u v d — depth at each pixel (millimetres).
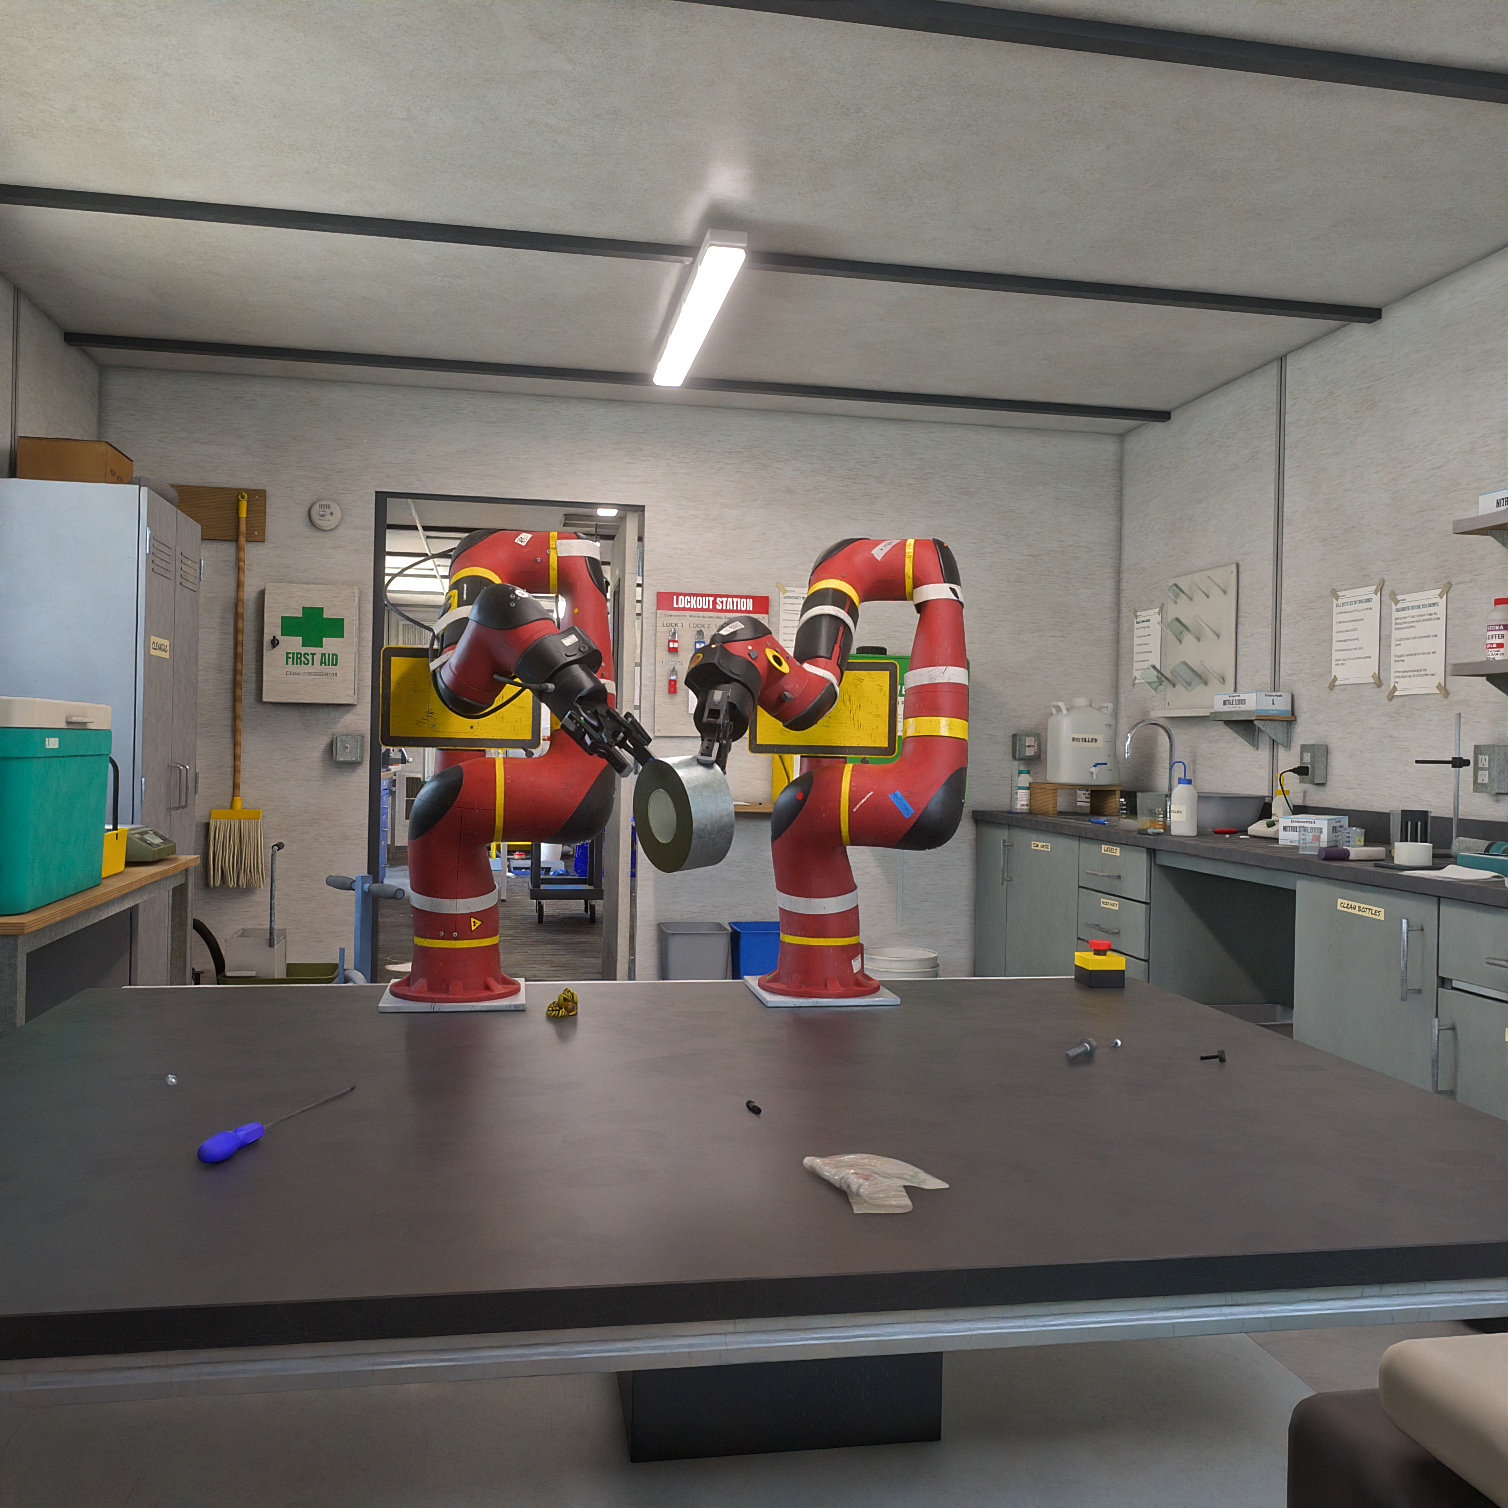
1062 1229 1171
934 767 2102
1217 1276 1120
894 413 5121
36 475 3766
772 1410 1696
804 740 2243
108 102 2723
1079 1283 1098
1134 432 5295
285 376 4774
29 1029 1869
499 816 2033
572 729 1662
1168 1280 1112
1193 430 4840
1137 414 4982
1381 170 2915
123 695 3511
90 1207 1175
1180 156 2867
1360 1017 2904
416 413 4884
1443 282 3558
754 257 3472
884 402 4846
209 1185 1239
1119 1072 1751
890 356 4376
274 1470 1632
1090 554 5372
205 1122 1440
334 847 4838
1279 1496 1621
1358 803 3866
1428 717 3581
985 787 5295
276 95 2678
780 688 1874
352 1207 1189
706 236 3259
